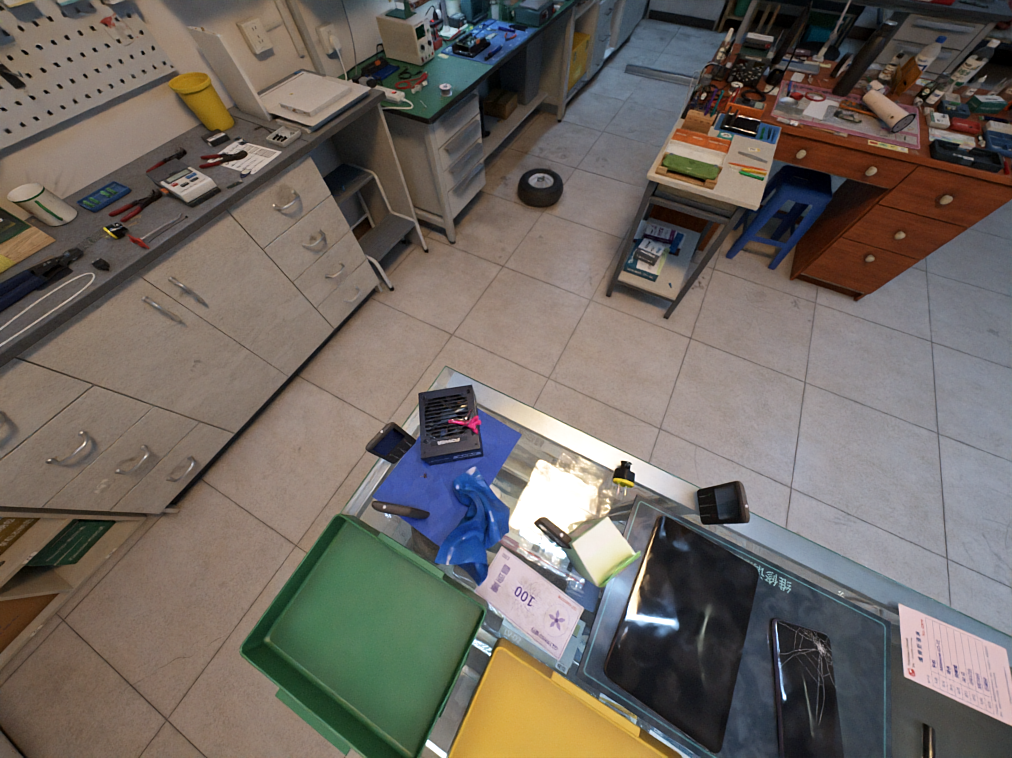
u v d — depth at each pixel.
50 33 0.909
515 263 2.075
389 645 0.473
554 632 0.483
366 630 0.481
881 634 0.479
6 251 0.899
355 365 1.734
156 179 1.029
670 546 0.525
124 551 1.333
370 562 0.521
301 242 1.364
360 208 2.093
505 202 2.353
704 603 0.490
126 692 1.134
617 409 1.620
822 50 1.708
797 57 1.740
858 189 1.717
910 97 1.559
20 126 0.928
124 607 1.246
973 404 1.629
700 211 1.325
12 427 0.868
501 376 1.703
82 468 1.035
